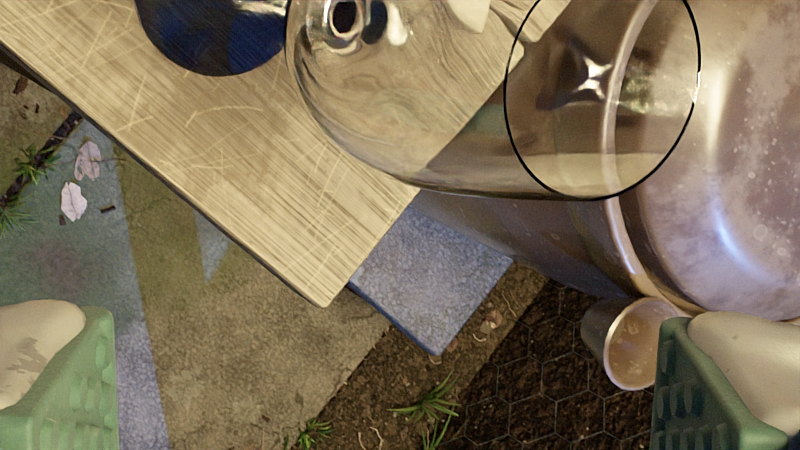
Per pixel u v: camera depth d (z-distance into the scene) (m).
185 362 1.426
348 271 0.551
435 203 0.986
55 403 0.097
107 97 0.480
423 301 1.247
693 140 0.752
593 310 0.811
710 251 0.784
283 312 1.471
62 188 1.308
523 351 1.599
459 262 1.256
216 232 1.405
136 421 1.414
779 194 0.782
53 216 1.311
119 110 0.484
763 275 0.801
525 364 1.583
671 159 0.757
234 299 1.436
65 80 0.471
